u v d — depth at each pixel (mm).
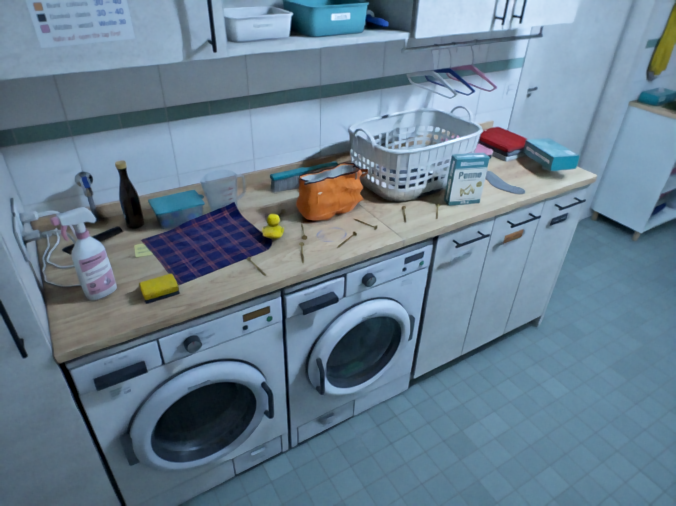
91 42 1140
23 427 1216
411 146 2116
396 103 2105
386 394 2118
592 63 2871
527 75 2442
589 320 2644
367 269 1611
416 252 1704
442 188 1899
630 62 2877
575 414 2128
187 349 1346
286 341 1591
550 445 1996
